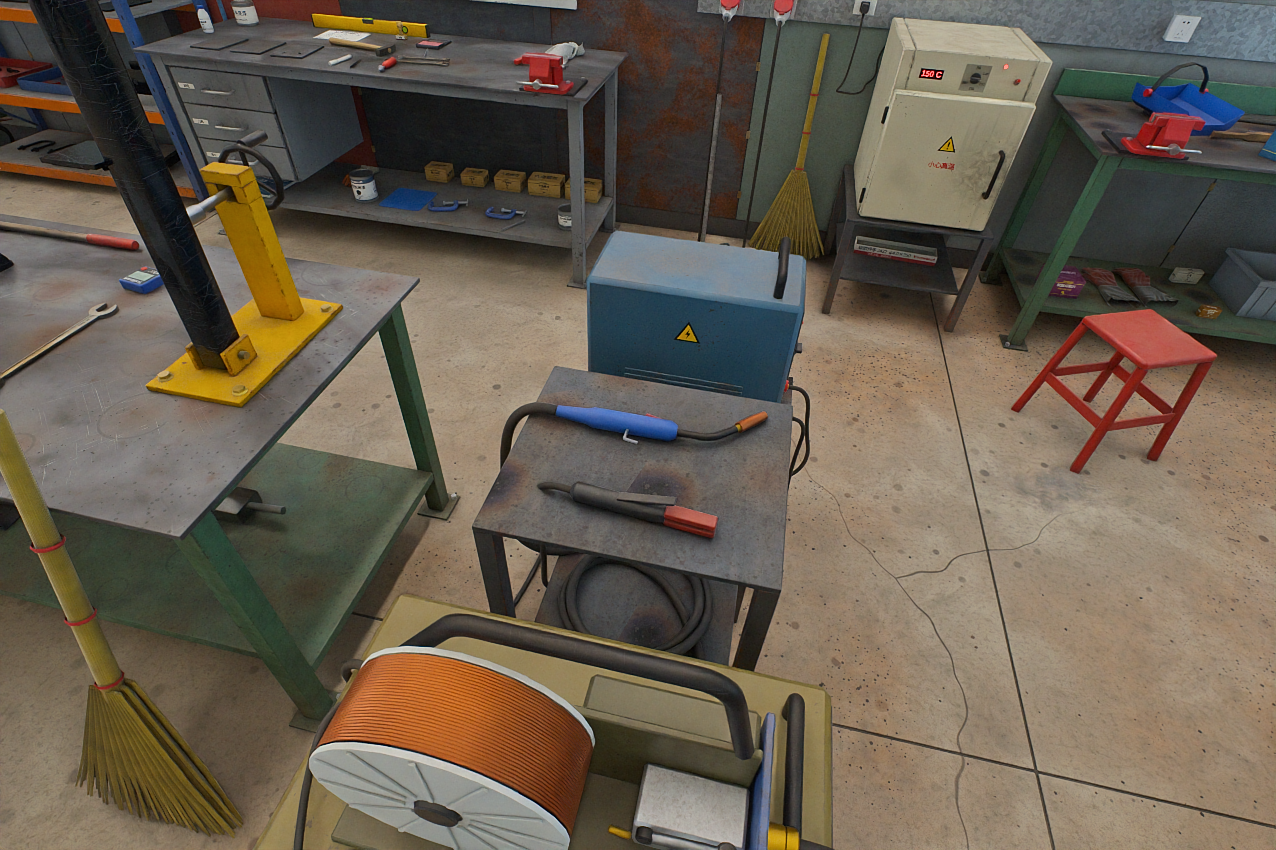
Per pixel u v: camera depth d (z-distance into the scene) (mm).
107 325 1373
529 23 3026
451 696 593
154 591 1593
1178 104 2567
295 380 1263
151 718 1219
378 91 3399
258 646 1320
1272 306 2672
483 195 3338
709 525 1021
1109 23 2564
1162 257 3100
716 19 2852
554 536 1034
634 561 1009
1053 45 2654
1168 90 2564
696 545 1031
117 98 947
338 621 1552
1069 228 2468
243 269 1320
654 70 3043
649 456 1173
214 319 1190
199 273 1140
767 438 1219
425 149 3557
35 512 990
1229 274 2808
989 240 2599
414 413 1759
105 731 1241
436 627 627
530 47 2993
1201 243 3023
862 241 3068
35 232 1632
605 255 1562
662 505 1050
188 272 1118
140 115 985
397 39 3009
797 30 2813
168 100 3159
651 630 1444
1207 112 2477
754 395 1603
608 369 1650
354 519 1778
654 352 1583
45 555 1023
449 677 605
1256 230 2938
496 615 1001
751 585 984
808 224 3212
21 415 1164
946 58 2278
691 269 1528
